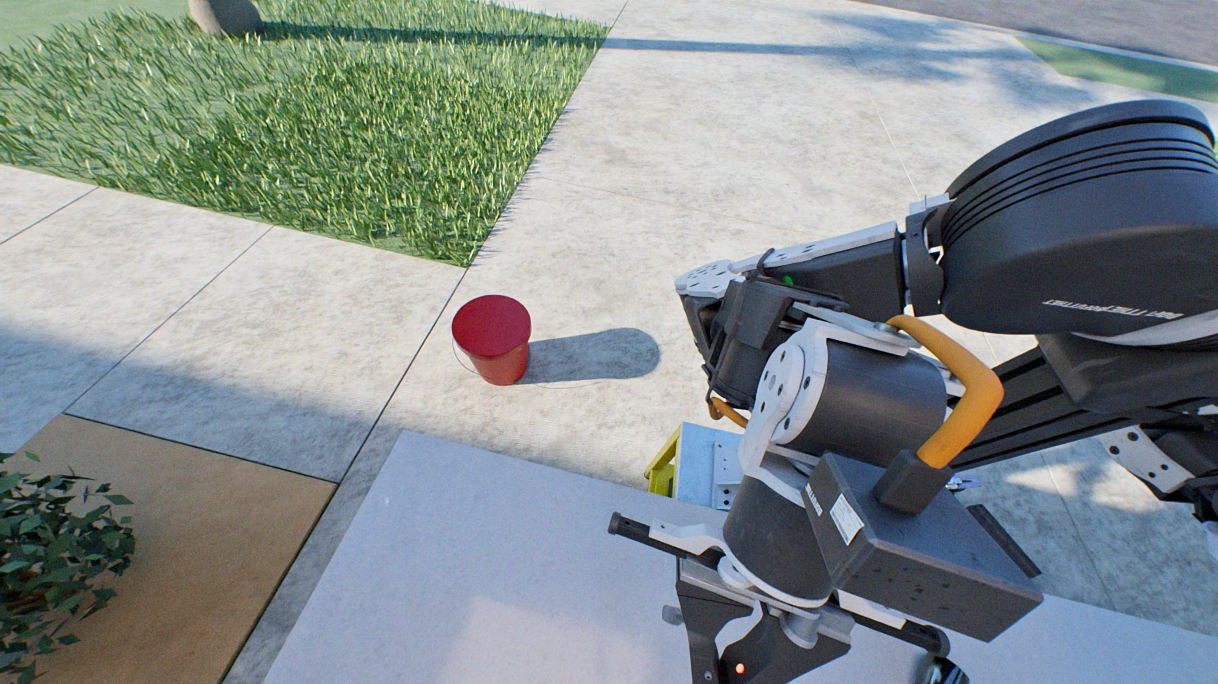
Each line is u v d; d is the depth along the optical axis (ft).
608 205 6.959
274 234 5.792
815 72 11.732
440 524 1.531
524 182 7.127
